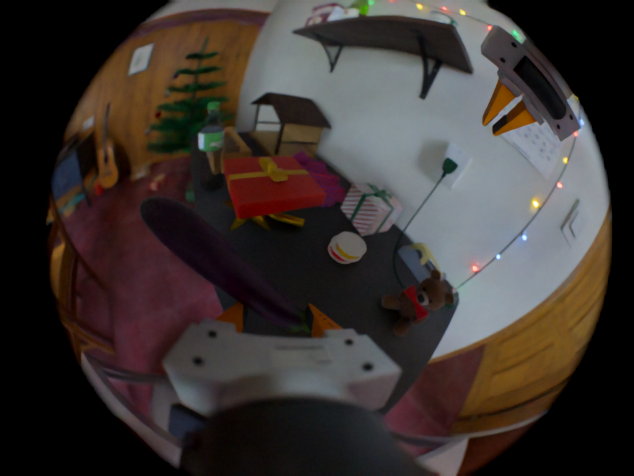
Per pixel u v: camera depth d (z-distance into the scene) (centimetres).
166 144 102.2
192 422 21.6
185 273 87.0
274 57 89.4
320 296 32.9
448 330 51.1
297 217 43.2
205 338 7.8
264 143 71.8
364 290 37.0
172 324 63.2
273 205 28.5
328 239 44.3
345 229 49.2
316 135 72.0
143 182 115.8
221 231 35.0
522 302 28.0
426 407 66.1
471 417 46.7
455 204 43.4
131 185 105.5
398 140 51.4
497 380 56.7
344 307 32.7
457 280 47.0
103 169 63.5
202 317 75.1
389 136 53.4
